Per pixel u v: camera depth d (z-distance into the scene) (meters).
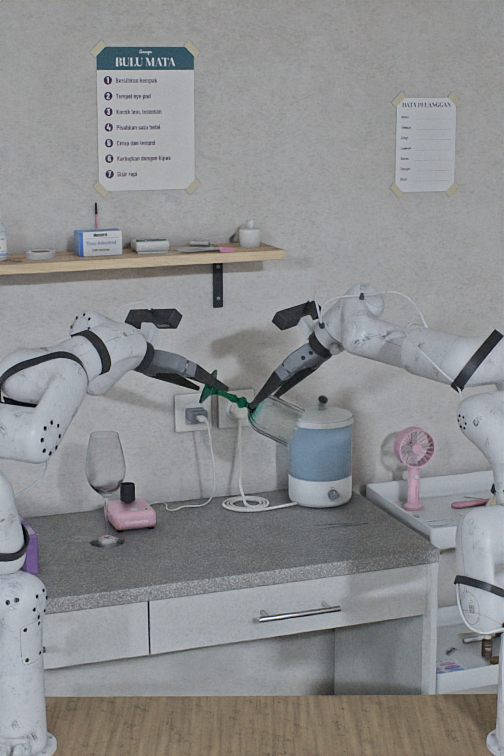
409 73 3.179
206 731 2.447
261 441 3.237
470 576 2.263
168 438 3.161
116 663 3.227
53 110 2.932
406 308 3.292
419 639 2.947
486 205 3.309
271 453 3.251
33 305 3.000
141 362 2.631
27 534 2.278
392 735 2.426
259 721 2.483
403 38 3.158
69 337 2.431
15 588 2.283
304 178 3.146
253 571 2.744
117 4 2.933
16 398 2.274
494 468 2.306
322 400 3.149
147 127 3.004
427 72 3.193
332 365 3.258
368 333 2.580
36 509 3.091
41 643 2.335
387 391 3.319
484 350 2.386
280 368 2.739
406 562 2.844
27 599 2.280
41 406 2.178
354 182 3.187
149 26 2.964
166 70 2.993
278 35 3.061
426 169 3.238
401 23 3.149
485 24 3.217
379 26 3.133
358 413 3.305
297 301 3.198
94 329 2.429
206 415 3.124
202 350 3.146
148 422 3.137
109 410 3.102
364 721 2.479
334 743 2.399
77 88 2.940
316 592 2.809
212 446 3.199
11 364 2.260
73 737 2.427
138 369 2.646
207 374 2.710
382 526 3.005
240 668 3.335
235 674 3.334
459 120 3.243
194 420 3.117
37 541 2.725
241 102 3.063
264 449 3.244
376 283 3.254
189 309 3.117
